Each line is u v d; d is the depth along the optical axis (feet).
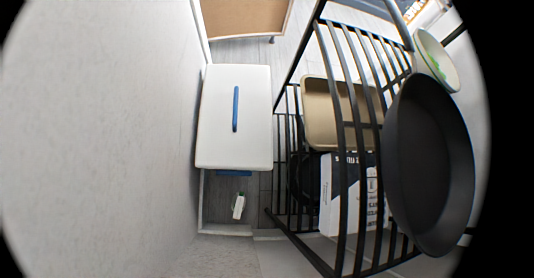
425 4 2.511
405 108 0.636
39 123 0.244
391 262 0.464
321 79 1.387
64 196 0.318
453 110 0.497
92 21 0.352
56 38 0.244
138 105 0.734
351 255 1.212
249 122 1.637
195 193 1.882
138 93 0.723
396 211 0.444
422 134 0.600
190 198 1.676
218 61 3.009
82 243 0.349
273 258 1.390
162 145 1.033
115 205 0.557
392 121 0.481
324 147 1.216
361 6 3.466
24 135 0.201
